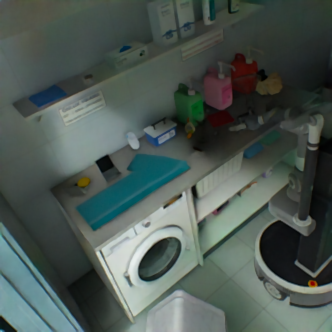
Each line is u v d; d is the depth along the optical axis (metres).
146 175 1.998
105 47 1.887
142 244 1.929
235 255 2.511
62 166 2.058
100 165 2.077
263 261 2.143
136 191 1.905
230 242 2.606
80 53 1.814
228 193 2.329
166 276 2.195
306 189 1.579
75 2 1.683
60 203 1.954
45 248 2.259
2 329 1.033
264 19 2.585
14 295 0.969
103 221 1.758
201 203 2.300
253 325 2.105
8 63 1.618
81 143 2.068
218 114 2.370
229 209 2.682
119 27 1.886
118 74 1.760
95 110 2.021
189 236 2.242
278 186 2.781
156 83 2.219
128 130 2.249
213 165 1.978
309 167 1.490
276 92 2.408
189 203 2.060
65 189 1.910
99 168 2.075
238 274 2.388
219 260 2.502
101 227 1.755
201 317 1.441
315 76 3.425
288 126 1.361
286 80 3.136
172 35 1.932
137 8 1.902
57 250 2.332
